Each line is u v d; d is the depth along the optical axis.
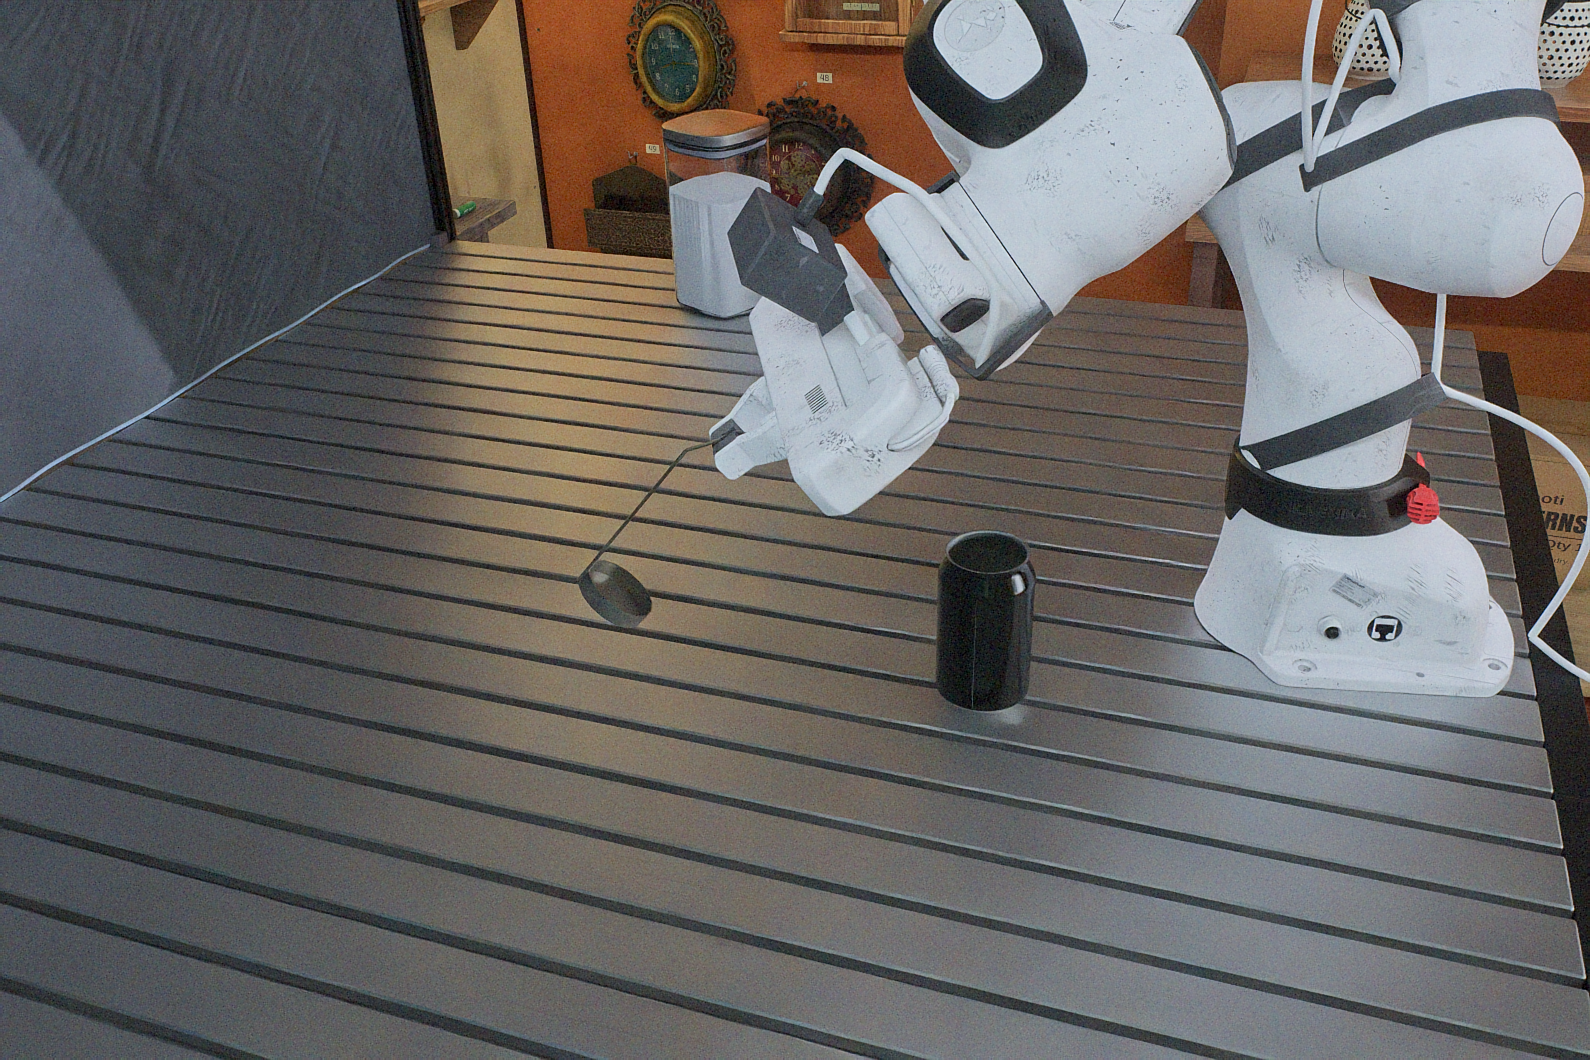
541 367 1.509
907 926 0.799
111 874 0.856
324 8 1.610
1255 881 0.820
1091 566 1.125
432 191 1.848
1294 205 0.872
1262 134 0.874
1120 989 0.755
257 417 1.421
